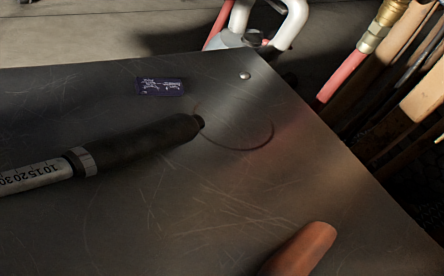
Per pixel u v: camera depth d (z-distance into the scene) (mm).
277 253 229
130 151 296
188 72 438
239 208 283
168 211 274
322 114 1113
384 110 1416
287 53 2040
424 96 574
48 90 375
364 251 245
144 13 2132
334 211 283
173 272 219
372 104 1251
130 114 367
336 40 2259
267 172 324
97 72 412
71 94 376
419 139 809
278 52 561
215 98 407
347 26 2451
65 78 394
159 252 235
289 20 531
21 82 377
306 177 322
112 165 287
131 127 352
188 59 459
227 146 349
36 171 263
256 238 254
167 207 278
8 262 205
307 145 361
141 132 312
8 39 1731
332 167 336
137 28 1998
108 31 1930
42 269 206
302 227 266
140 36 1942
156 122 328
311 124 391
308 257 214
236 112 393
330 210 285
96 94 383
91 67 417
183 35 2017
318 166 336
